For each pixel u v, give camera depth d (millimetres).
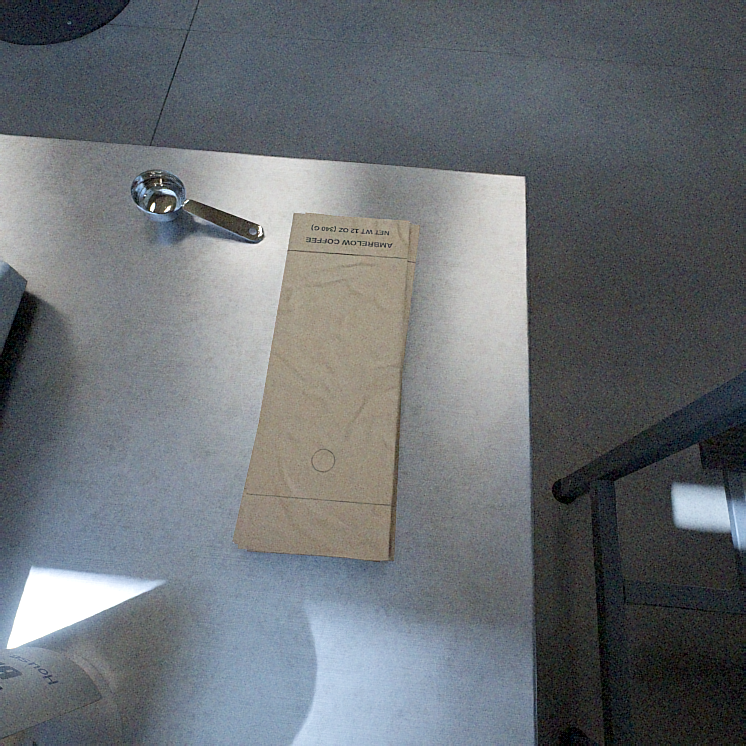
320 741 322
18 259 450
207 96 1757
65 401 403
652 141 1698
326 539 349
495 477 383
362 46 1853
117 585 354
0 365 413
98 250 454
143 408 401
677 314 1460
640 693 1116
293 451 371
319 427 378
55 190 478
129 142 1678
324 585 355
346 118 1725
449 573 359
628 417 1346
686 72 1818
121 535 366
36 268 447
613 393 1371
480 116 1733
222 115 1725
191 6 1925
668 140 1700
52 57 1820
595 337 1431
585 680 1124
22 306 433
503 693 332
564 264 1519
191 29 1879
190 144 1677
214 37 1865
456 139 1695
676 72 1818
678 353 1415
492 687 333
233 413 400
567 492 1197
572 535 1236
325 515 355
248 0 1940
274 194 479
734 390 651
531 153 1675
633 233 1562
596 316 1456
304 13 1916
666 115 1741
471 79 1797
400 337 406
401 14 1918
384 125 1715
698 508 1262
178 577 356
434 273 448
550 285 1492
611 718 895
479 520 372
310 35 1872
